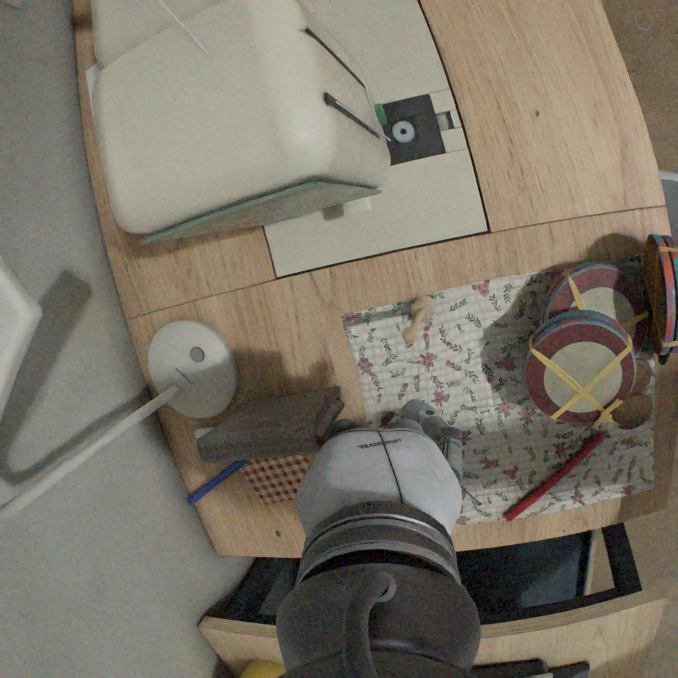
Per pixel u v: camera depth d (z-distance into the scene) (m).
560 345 0.349
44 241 0.429
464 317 0.435
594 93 0.337
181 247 0.493
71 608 0.354
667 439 0.407
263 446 0.412
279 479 0.545
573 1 0.308
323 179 0.198
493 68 0.359
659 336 0.314
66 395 0.436
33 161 0.410
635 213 0.361
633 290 0.342
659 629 1.278
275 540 0.579
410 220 0.423
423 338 0.452
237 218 0.232
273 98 0.165
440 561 0.140
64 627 0.333
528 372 0.372
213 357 0.499
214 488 0.579
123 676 0.375
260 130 0.170
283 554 0.583
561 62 0.337
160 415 0.568
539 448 0.451
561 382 0.364
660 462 0.416
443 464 0.196
